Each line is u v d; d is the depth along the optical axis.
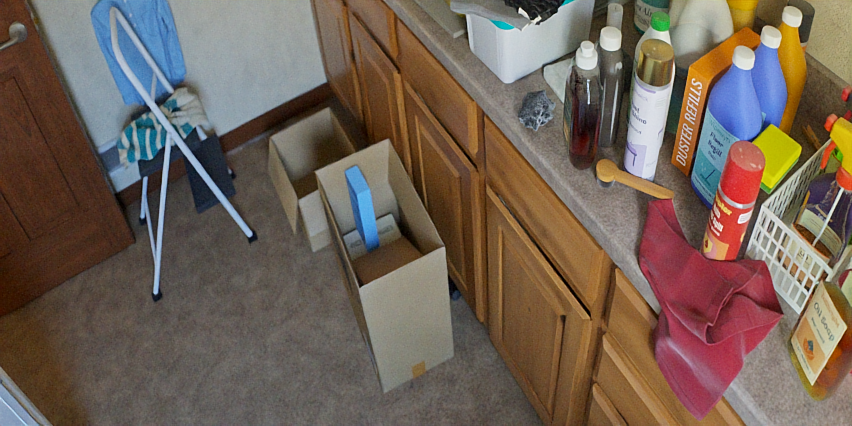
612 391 1.198
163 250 2.380
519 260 1.426
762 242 0.965
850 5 1.003
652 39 0.945
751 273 0.881
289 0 2.518
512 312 1.582
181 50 2.359
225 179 2.247
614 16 1.327
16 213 2.040
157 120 2.048
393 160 1.920
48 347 2.113
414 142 1.852
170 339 2.101
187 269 2.304
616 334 1.107
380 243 2.013
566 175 1.110
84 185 2.138
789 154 0.863
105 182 2.184
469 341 2.001
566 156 1.142
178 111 2.076
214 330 2.112
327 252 2.296
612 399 1.210
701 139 0.995
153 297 2.194
